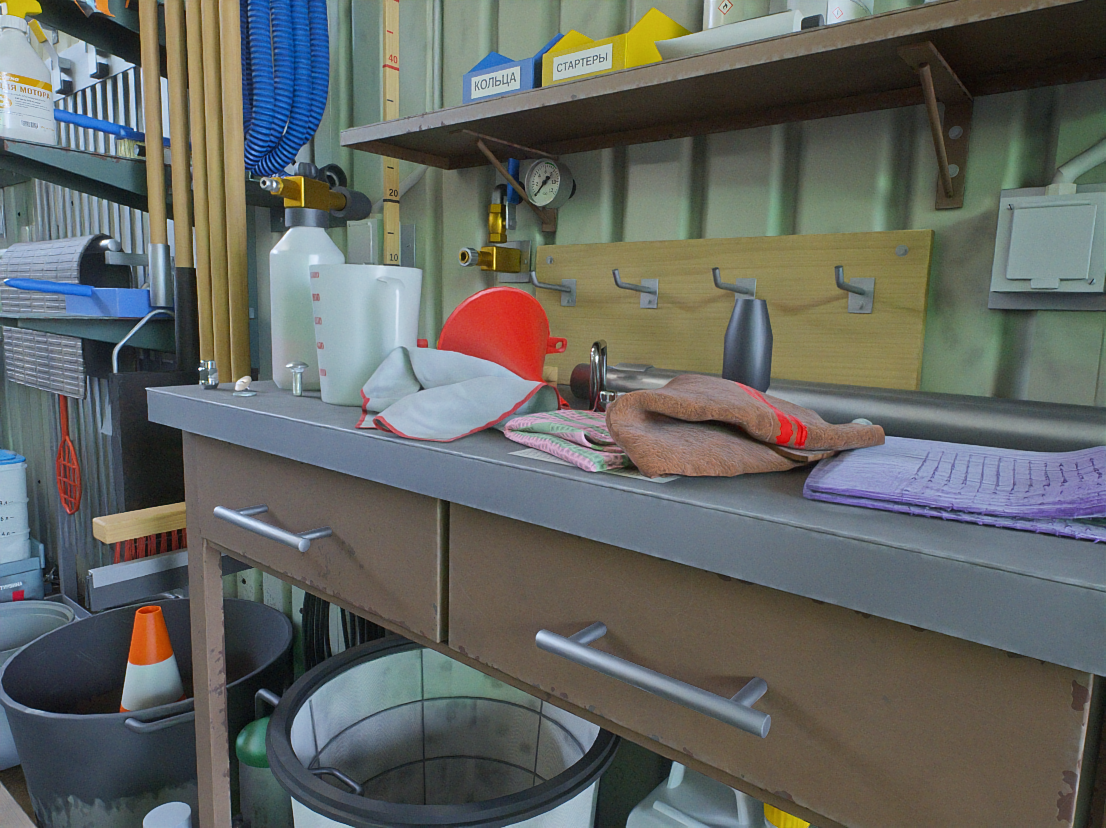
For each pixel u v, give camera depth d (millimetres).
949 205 701
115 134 1342
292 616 1569
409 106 1174
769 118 799
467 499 519
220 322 1123
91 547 2063
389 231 1152
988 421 575
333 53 1284
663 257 888
